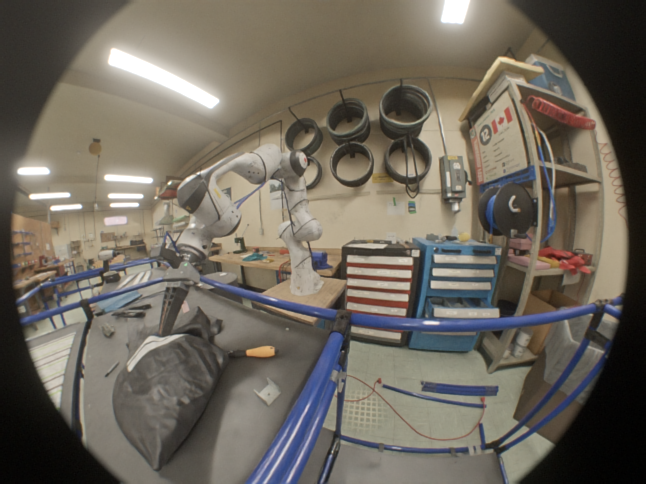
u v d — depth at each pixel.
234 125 2.160
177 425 0.070
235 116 1.925
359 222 1.639
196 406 0.110
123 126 1.008
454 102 0.953
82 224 2.225
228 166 0.324
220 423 0.116
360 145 1.298
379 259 1.069
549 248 0.450
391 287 1.046
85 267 2.356
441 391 0.597
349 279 1.201
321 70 1.251
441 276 0.893
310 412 0.114
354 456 0.315
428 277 0.936
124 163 1.865
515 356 0.483
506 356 0.523
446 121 1.057
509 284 1.002
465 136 1.009
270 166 0.446
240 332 0.341
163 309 0.213
